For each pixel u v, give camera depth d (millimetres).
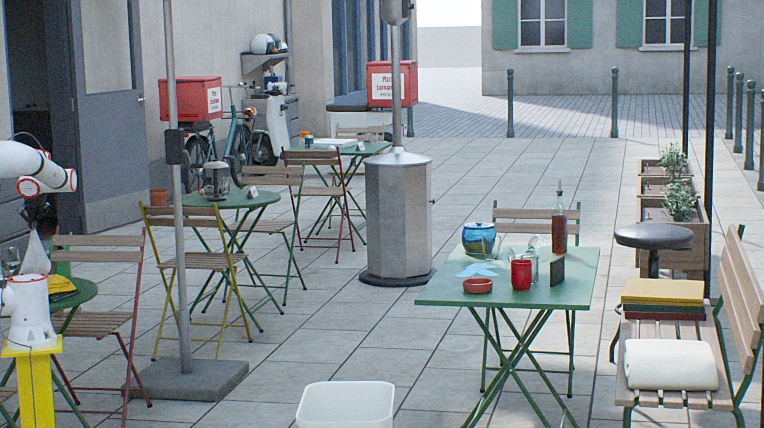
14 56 9953
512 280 4131
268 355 5893
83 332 4630
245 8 13026
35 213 4177
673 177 6902
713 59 6484
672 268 5894
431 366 5645
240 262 8150
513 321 6434
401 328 6339
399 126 7368
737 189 10929
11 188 7328
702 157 13348
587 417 4885
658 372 3789
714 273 7486
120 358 5894
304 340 6147
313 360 5785
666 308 4663
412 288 7262
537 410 4311
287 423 4890
